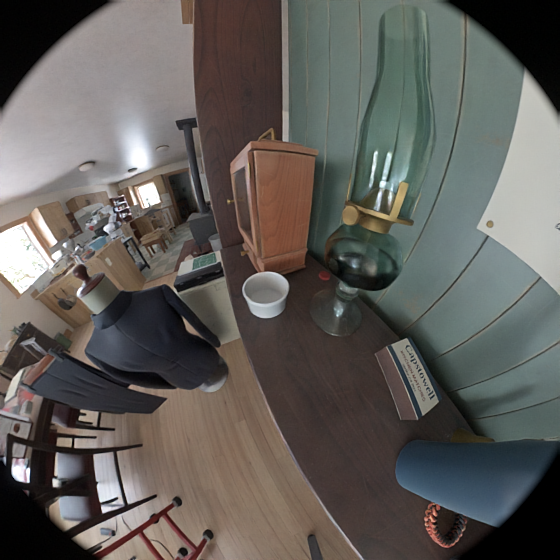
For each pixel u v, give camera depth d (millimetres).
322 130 209
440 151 62
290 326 234
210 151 252
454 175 63
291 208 233
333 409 130
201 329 583
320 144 238
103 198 1539
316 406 136
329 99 140
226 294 758
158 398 495
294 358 190
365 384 149
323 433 108
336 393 146
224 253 438
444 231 107
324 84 118
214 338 737
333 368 174
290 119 263
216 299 745
